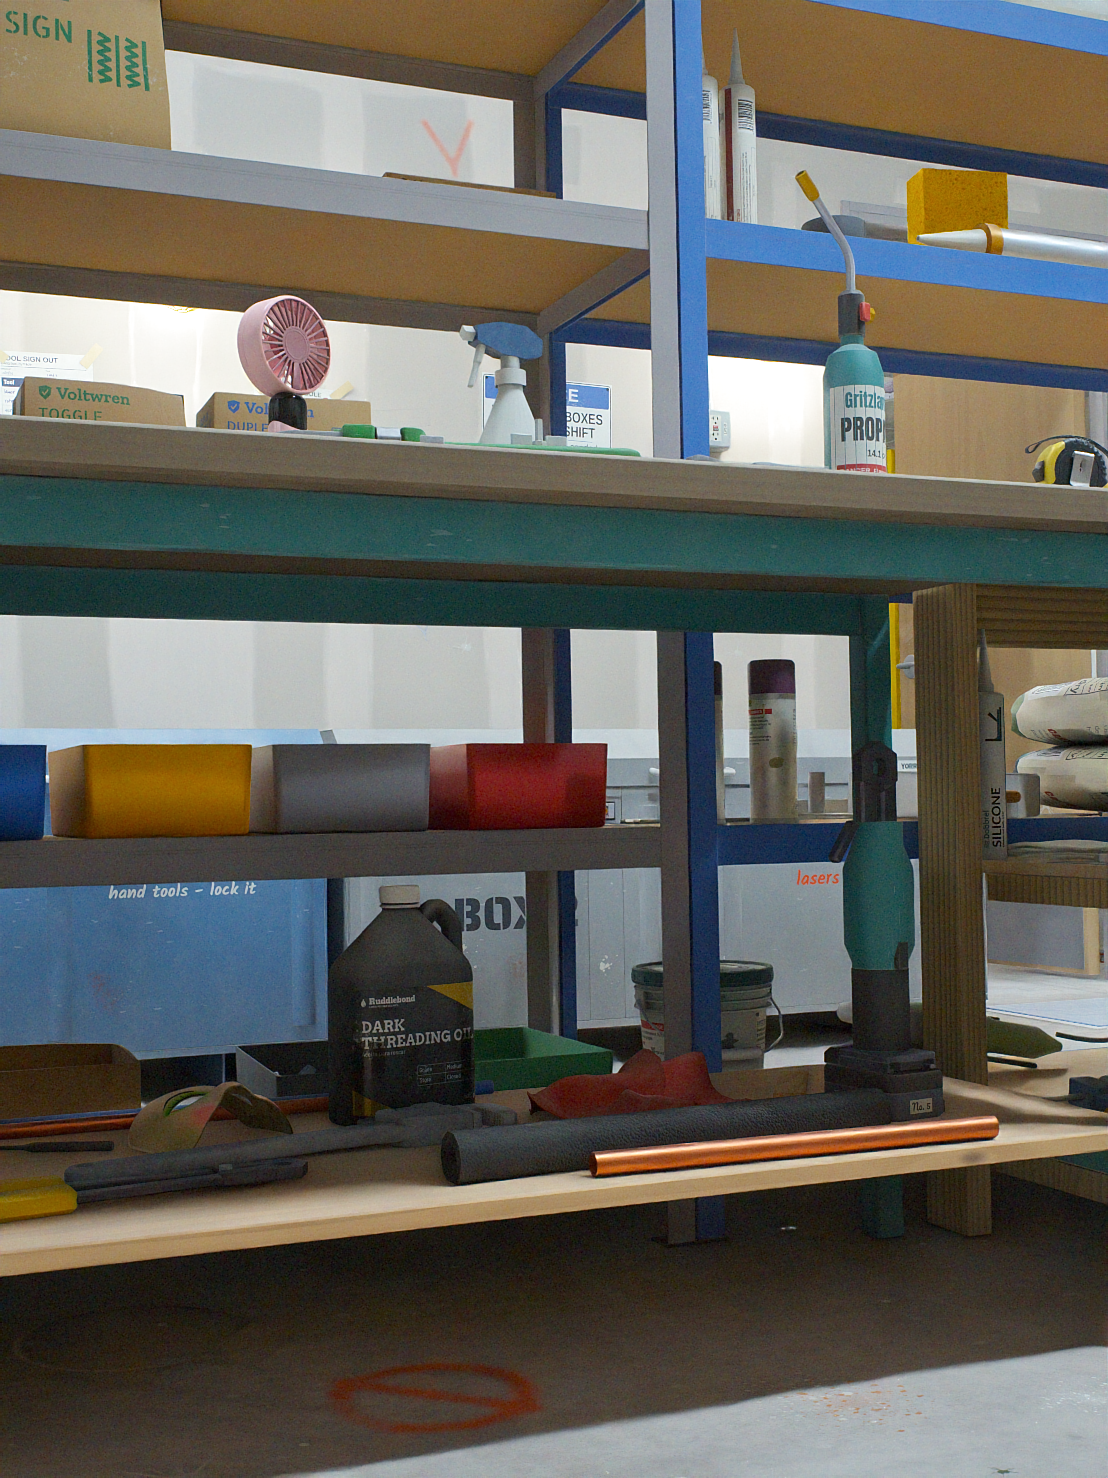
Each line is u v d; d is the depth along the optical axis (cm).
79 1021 331.1
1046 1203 241.9
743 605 220.3
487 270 246.1
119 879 197.4
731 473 157.3
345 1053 184.8
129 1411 164.3
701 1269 210.8
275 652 422.3
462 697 440.2
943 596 228.4
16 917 327.5
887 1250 218.2
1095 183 311.4
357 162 434.9
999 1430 155.6
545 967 265.7
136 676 409.3
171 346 415.3
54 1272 214.3
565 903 267.3
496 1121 178.6
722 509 159.5
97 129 204.5
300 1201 151.3
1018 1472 145.9
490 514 152.3
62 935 329.9
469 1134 157.9
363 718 430.0
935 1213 230.2
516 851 215.9
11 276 239.2
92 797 207.2
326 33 253.0
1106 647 243.8
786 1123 170.8
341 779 219.0
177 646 413.2
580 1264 214.0
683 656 225.4
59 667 402.8
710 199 236.4
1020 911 560.0
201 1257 220.3
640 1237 226.7
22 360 402.1
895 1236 224.5
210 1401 166.7
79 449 135.4
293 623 424.3
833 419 216.6
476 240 232.9
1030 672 555.9
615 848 221.0
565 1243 224.3
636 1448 152.7
